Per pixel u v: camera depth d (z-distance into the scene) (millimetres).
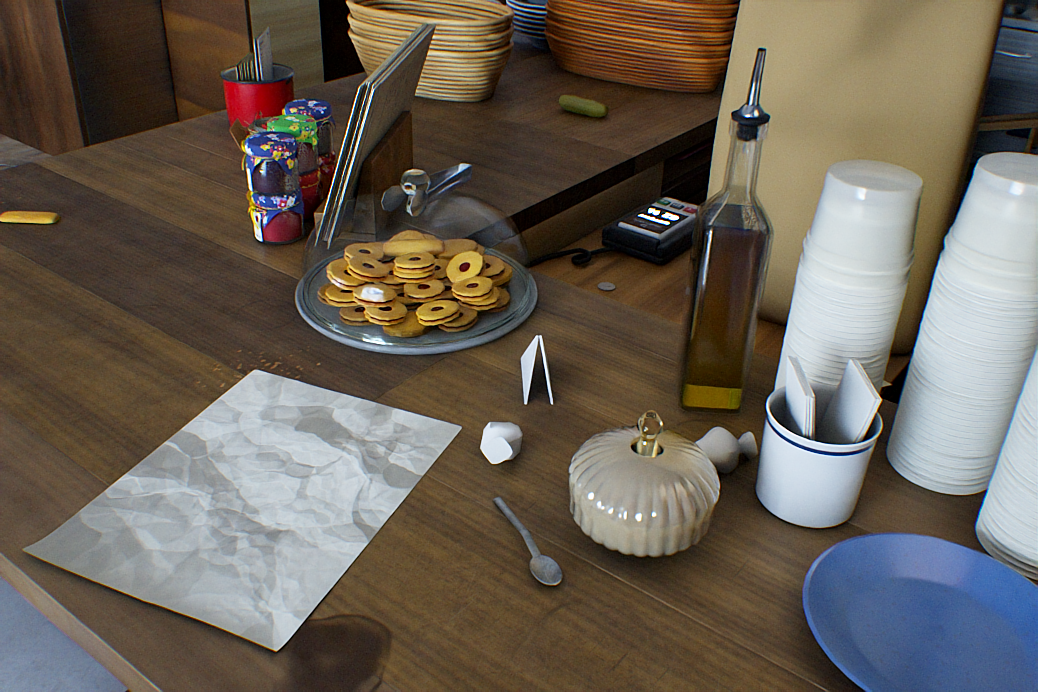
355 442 828
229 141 1469
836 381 804
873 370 800
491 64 1623
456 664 627
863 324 775
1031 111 3490
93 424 841
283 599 671
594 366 945
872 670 622
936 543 709
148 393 884
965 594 685
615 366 946
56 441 819
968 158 1119
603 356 961
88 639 652
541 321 1019
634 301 1245
